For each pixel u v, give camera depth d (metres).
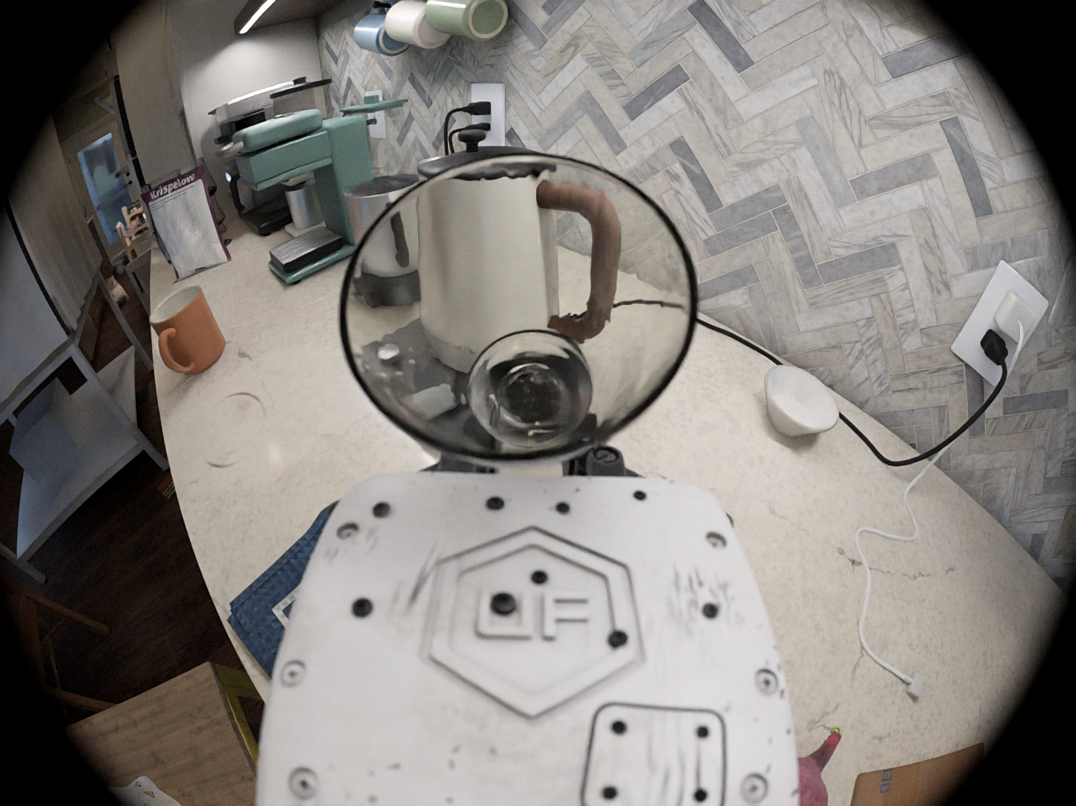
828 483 0.333
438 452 0.354
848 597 0.253
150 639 0.831
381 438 0.362
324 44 0.681
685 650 0.058
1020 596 0.197
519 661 0.057
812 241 0.351
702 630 0.061
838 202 0.303
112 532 1.064
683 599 0.067
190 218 0.547
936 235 0.235
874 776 0.138
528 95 0.480
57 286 0.658
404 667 0.054
